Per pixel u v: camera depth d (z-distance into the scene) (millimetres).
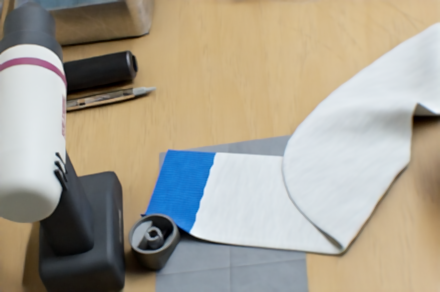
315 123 1045
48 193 844
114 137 1107
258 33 1142
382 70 1063
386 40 1091
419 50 1051
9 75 901
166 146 1082
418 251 939
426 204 965
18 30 945
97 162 1092
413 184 981
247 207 1009
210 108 1097
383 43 1090
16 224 1071
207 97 1107
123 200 1055
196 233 1001
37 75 899
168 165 1063
